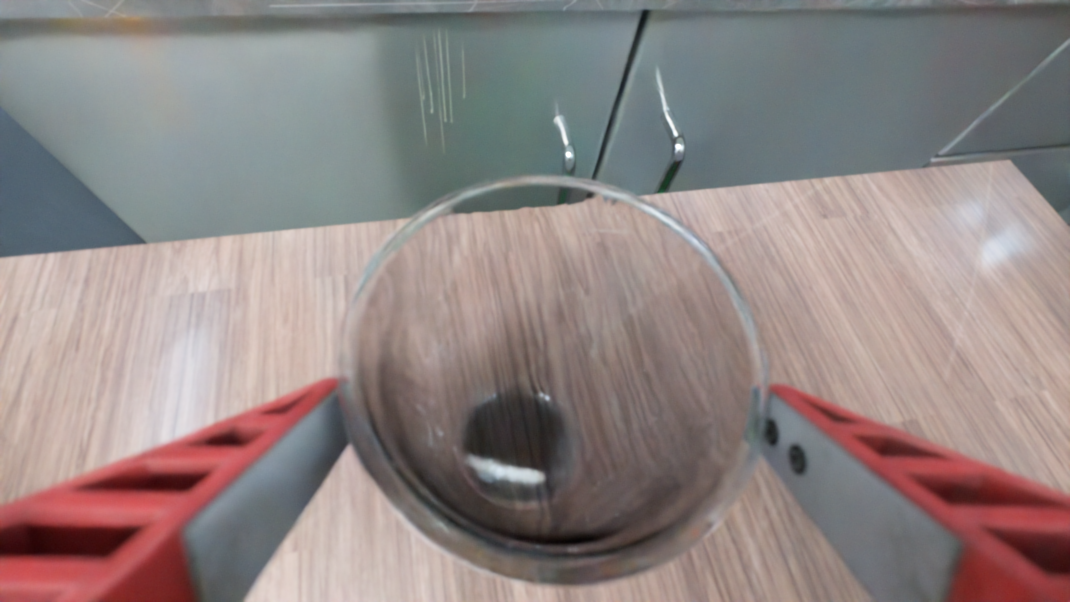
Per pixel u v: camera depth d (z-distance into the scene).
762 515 0.183
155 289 0.201
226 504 0.058
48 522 0.054
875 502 0.063
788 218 0.258
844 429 0.076
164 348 0.190
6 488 0.162
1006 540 0.053
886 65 0.352
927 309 0.238
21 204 0.398
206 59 0.252
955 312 0.239
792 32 0.310
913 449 0.071
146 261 0.207
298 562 0.160
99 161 0.293
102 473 0.061
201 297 0.201
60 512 0.054
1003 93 0.408
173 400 0.181
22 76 0.241
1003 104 0.422
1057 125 0.469
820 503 0.074
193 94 0.267
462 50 0.276
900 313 0.235
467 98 0.306
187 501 0.055
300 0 0.227
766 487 0.188
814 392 0.210
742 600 0.168
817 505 0.075
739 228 0.251
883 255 0.252
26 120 0.262
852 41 0.326
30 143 0.377
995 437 0.208
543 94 0.314
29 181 0.391
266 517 0.066
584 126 0.347
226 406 0.182
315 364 0.193
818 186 0.272
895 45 0.337
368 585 0.159
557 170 0.383
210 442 0.072
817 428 0.077
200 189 0.328
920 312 0.237
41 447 0.168
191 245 0.213
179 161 0.305
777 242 0.249
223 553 0.057
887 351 0.224
